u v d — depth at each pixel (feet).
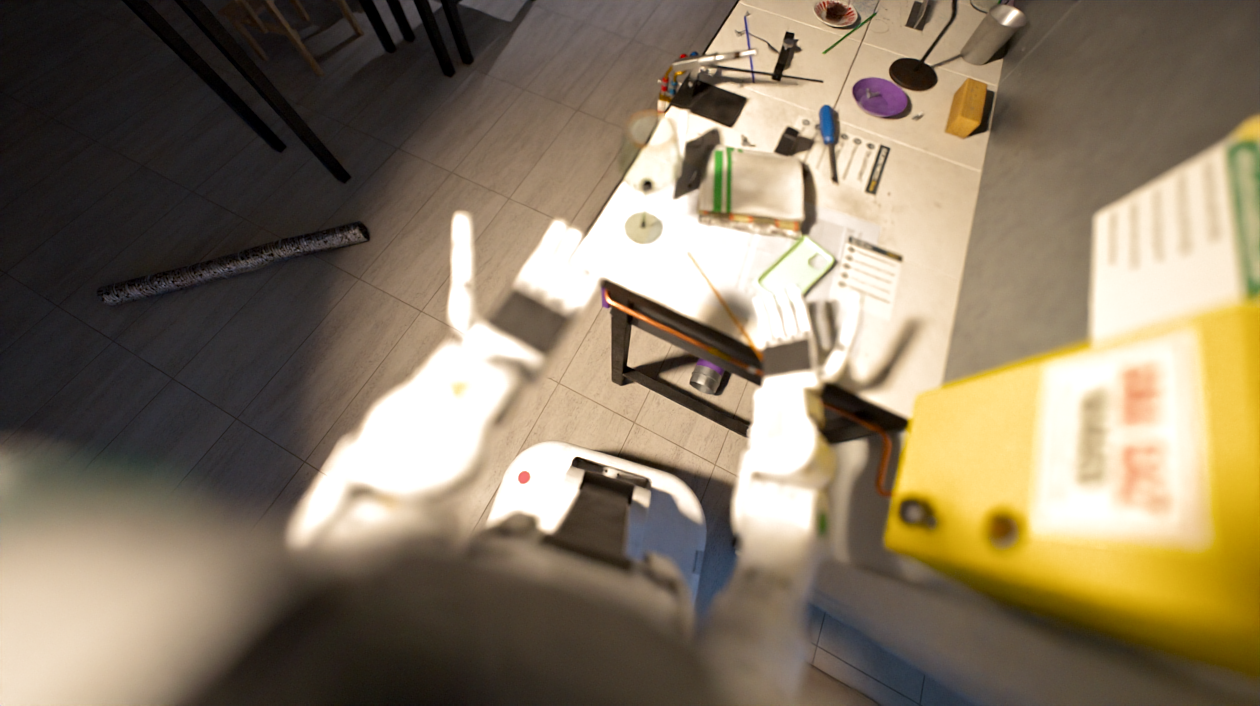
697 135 2.834
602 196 5.786
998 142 2.725
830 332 2.268
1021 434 1.175
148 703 0.197
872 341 2.256
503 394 1.042
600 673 0.267
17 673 0.206
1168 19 1.818
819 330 2.271
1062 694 1.115
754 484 1.651
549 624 0.305
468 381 1.034
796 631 1.218
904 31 3.349
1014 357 1.782
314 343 4.824
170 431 4.394
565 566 0.916
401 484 0.895
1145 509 0.829
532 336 1.279
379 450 0.916
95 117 6.136
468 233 1.389
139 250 5.258
